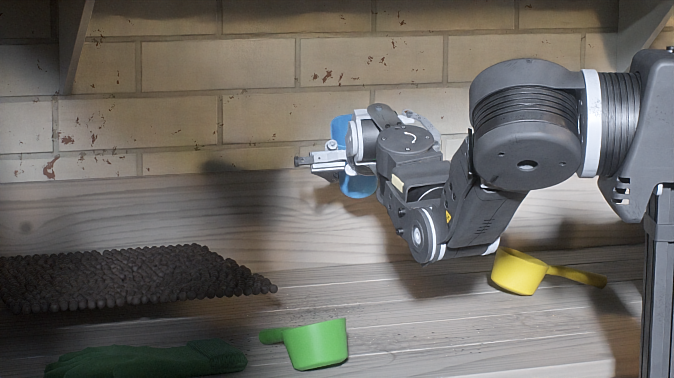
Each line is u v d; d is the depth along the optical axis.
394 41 2.234
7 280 1.881
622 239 2.382
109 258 1.992
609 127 1.450
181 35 2.119
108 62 2.089
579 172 1.497
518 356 1.771
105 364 1.631
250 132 2.177
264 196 2.159
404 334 1.860
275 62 2.174
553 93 1.463
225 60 2.147
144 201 2.098
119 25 2.086
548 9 2.316
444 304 2.008
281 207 2.171
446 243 1.652
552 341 1.835
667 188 1.477
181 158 2.147
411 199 1.716
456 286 2.106
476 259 2.271
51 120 2.073
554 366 1.737
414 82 2.256
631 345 1.821
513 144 1.444
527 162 1.489
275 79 2.178
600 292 2.081
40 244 2.056
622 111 1.450
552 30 2.324
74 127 2.086
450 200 1.600
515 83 1.460
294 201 2.177
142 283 1.871
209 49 2.137
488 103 1.475
